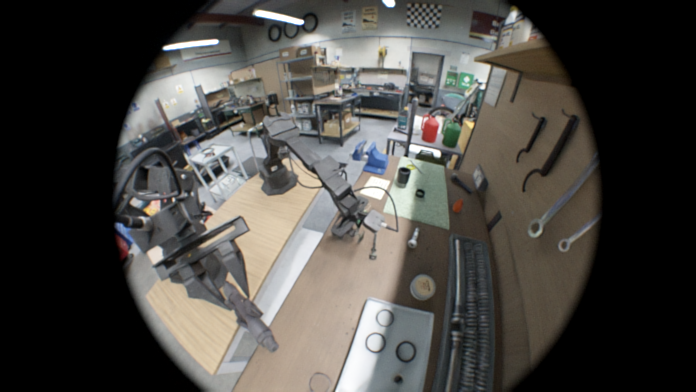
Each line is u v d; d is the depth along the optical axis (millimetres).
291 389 245
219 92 4478
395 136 1456
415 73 6266
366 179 862
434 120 1261
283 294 977
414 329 358
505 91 532
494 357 251
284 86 3284
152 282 1008
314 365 295
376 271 498
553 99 263
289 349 318
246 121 4453
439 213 674
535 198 335
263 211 664
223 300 174
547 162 285
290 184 790
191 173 188
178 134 3616
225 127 5277
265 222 618
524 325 261
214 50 3600
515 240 388
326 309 407
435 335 342
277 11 3429
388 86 3907
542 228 270
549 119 287
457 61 3167
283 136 446
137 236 73
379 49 3470
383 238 592
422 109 6263
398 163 988
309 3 3137
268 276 475
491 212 633
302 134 3817
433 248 552
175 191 149
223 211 658
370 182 841
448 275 464
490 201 663
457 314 350
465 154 1153
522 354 221
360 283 468
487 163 692
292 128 486
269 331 140
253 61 4921
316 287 456
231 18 2770
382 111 4684
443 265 500
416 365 289
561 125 244
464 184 794
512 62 324
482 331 306
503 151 549
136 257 1161
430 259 521
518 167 437
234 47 4209
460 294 396
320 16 3377
